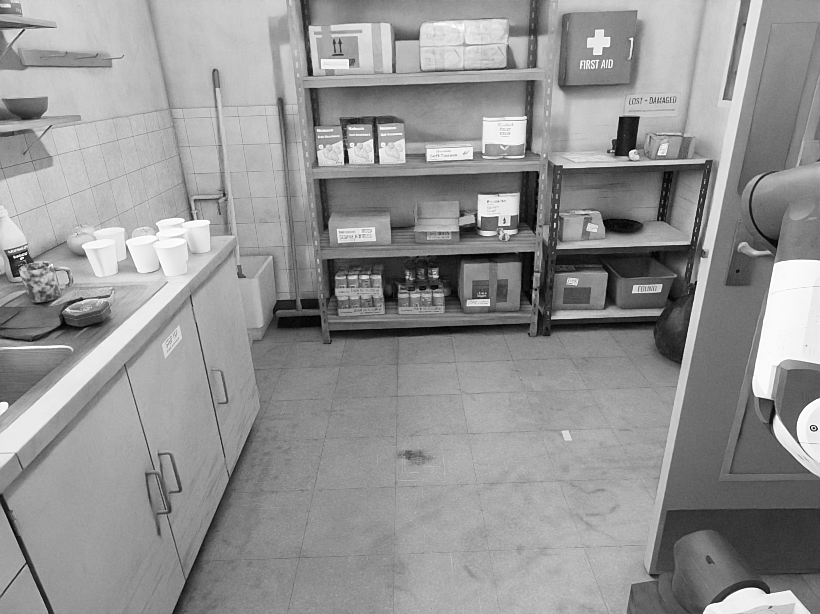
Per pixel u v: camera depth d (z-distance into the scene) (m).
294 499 1.939
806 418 0.578
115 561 1.168
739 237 1.179
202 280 1.666
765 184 0.696
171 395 1.465
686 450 1.416
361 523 1.826
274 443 2.237
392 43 2.524
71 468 1.031
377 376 2.701
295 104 2.948
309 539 1.770
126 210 2.440
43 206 1.886
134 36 2.586
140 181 2.577
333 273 3.321
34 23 1.606
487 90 2.935
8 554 0.866
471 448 2.167
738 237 1.179
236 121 2.971
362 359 2.866
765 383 0.628
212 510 1.727
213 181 3.099
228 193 2.978
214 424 1.770
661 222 3.180
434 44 2.504
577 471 2.024
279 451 2.189
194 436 1.607
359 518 1.846
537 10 2.754
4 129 1.471
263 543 1.761
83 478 1.067
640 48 2.863
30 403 0.991
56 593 0.976
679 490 1.469
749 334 1.278
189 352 1.593
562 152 3.030
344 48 2.510
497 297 3.003
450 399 2.492
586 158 2.767
